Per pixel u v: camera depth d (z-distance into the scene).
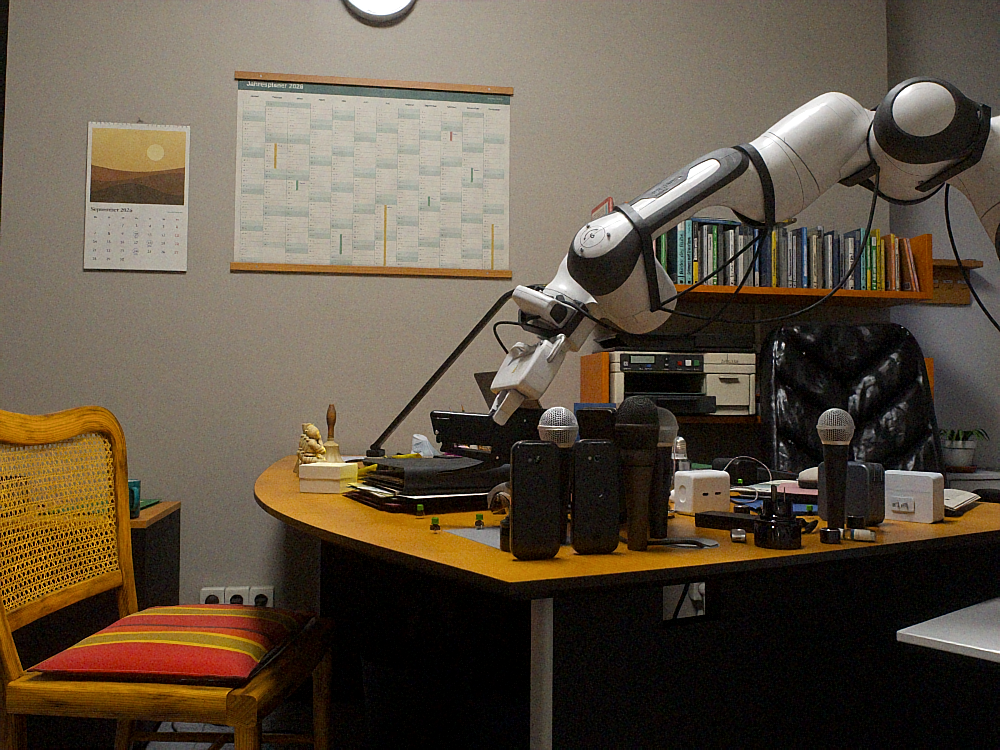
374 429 2.790
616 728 1.017
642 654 1.037
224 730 2.416
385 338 2.804
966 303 3.430
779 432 2.553
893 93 1.031
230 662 1.443
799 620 1.160
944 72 3.465
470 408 2.839
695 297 2.827
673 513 1.361
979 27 3.496
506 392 1.242
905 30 3.444
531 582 0.859
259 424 2.735
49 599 1.599
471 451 1.209
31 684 1.411
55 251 2.657
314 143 2.785
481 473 1.407
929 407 2.536
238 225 2.741
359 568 2.687
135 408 2.680
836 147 1.098
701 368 2.639
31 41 2.664
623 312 1.148
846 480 1.204
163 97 2.720
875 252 2.797
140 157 2.697
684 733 1.064
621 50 2.955
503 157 2.878
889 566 1.246
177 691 1.391
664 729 1.050
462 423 1.208
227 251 2.736
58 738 2.192
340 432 2.773
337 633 2.670
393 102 2.828
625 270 1.086
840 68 3.079
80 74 2.684
